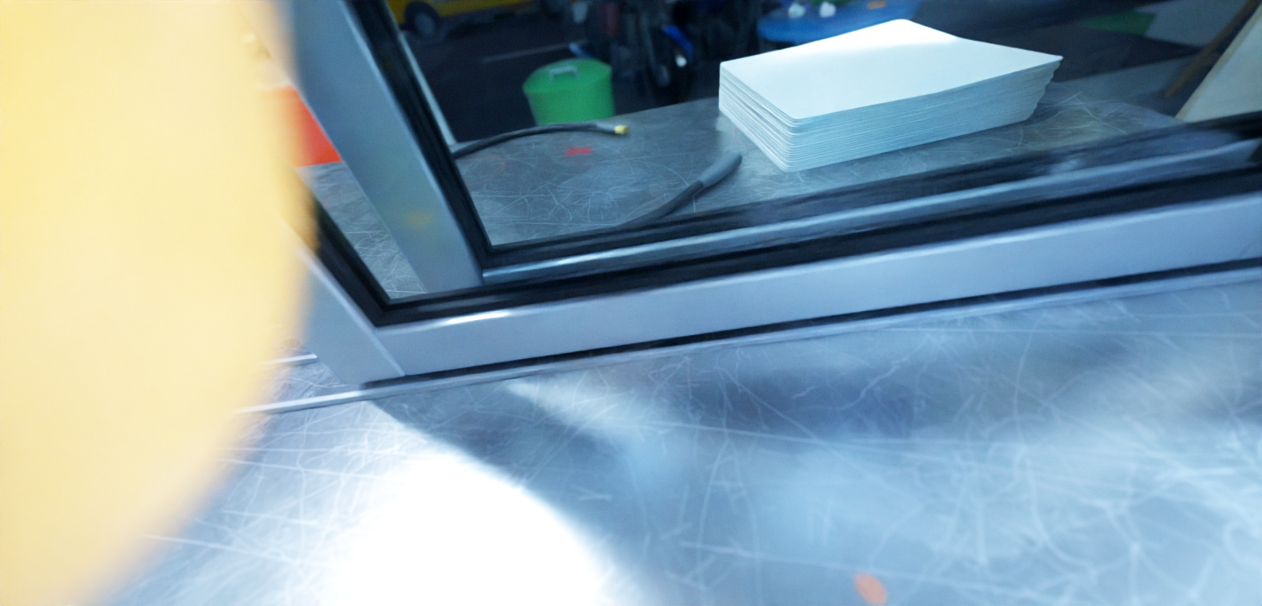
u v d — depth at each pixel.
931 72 0.298
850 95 0.290
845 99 0.286
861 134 0.286
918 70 0.305
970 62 0.298
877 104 0.274
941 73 0.293
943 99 0.279
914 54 0.329
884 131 0.286
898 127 0.286
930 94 0.274
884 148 0.296
